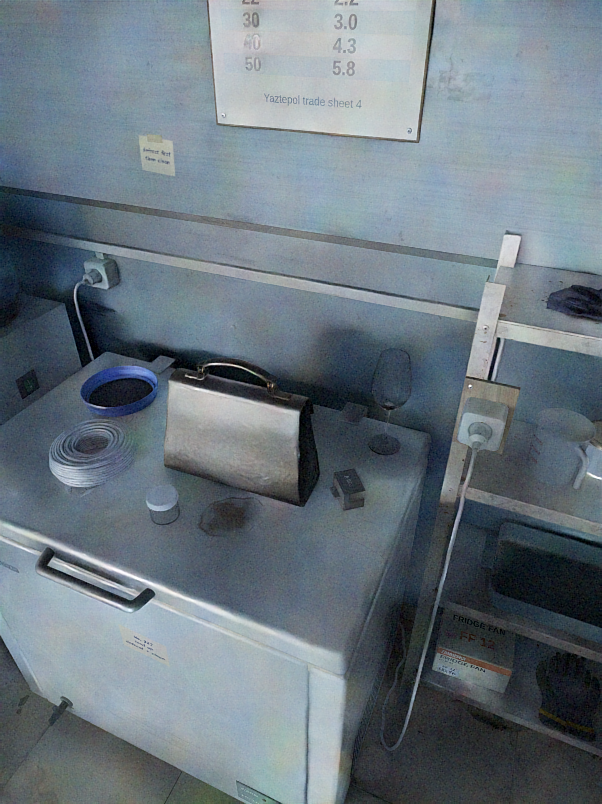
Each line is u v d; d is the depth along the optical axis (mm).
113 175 1330
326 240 1203
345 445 1209
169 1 1064
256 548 978
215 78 1102
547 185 980
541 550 1395
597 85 877
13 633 1357
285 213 1207
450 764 1471
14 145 1399
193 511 1048
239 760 1217
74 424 1262
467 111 967
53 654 1324
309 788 1147
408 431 1250
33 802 1394
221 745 1211
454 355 1231
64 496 1078
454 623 1499
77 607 1111
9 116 1356
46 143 1356
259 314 1382
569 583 1319
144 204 1340
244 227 1266
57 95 1272
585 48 859
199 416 1033
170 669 1095
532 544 1400
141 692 1229
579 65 873
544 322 865
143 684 1197
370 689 1298
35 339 1432
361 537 1000
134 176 1308
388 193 1097
